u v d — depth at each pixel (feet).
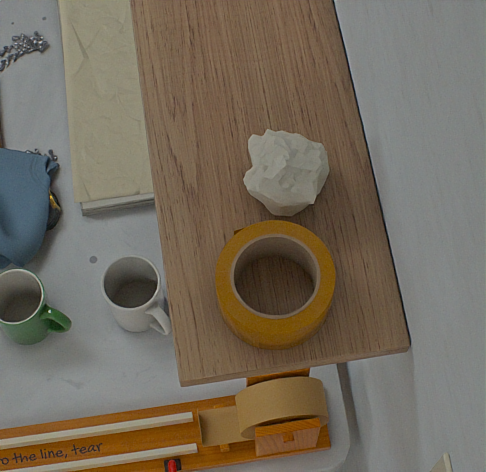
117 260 4.695
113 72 5.328
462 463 2.815
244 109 3.611
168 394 4.775
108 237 5.077
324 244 3.416
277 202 3.317
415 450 3.479
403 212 3.142
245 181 3.409
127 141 5.172
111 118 5.224
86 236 5.080
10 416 4.738
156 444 4.623
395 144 3.112
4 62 5.461
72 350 4.858
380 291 3.352
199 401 4.698
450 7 2.295
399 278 3.351
